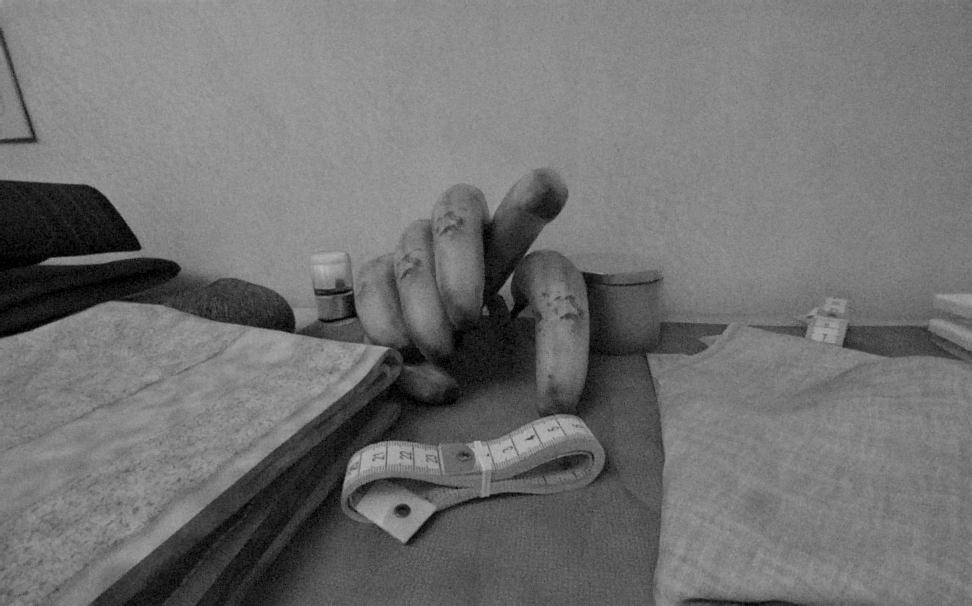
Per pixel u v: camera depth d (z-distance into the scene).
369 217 0.400
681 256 0.368
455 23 0.341
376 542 0.149
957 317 0.349
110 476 0.130
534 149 0.360
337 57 0.362
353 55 0.360
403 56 0.354
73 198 0.321
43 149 0.432
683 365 0.265
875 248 0.343
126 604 0.105
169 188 0.423
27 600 0.092
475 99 0.355
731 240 0.358
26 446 0.145
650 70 0.330
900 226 0.335
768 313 0.371
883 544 0.119
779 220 0.347
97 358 0.221
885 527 0.124
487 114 0.357
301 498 0.155
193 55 0.380
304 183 0.400
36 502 0.120
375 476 0.152
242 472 0.130
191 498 0.120
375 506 0.154
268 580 0.137
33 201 0.299
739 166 0.340
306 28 0.359
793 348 0.261
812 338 0.266
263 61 0.373
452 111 0.361
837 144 0.325
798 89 0.319
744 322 0.351
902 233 0.337
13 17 0.395
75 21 0.388
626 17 0.322
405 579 0.135
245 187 0.411
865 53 0.306
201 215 0.427
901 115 0.314
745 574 0.115
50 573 0.098
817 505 0.137
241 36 0.369
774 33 0.311
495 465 0.162
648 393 0.242
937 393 0.161
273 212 0.414
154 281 0.384
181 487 0.124
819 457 0.155
